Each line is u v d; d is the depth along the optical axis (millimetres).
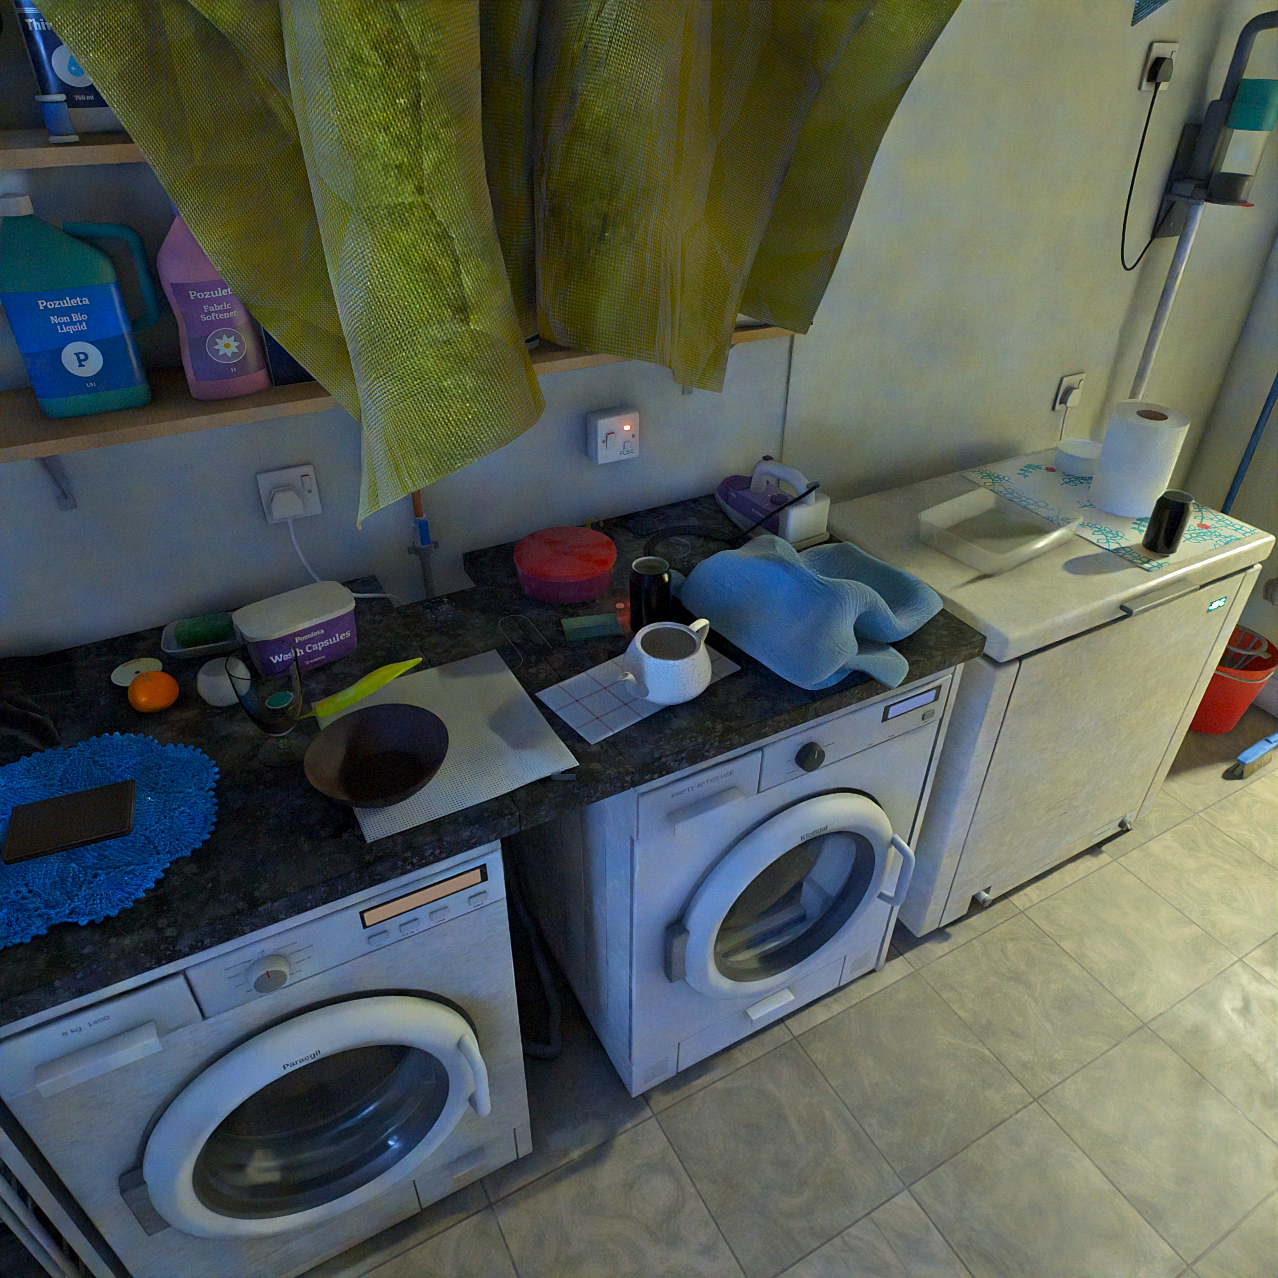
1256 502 2616
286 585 1519
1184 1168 1640
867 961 1919
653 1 347
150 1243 1235
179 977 1015
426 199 303
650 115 366
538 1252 1517
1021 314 2058
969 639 1447
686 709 1291
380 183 302
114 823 1074
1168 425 1813
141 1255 1238
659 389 1685
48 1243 1208
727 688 1333
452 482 1574
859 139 531
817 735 1395
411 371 329
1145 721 2011
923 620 1433
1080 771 1973
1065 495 2000
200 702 1289
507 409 344
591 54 347
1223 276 2359
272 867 1043
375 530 1548
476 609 1499
